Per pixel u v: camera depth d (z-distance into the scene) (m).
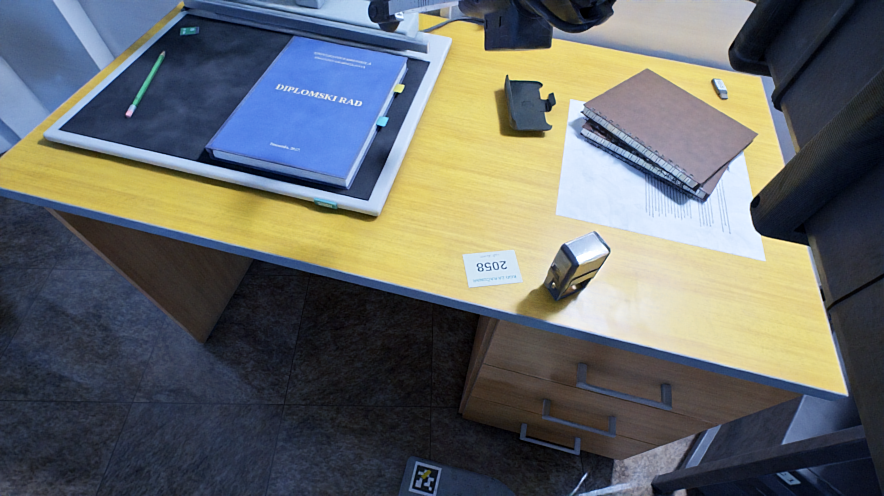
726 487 1.020
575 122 0.778
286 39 0.832
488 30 0.371
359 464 1.114
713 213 0.676
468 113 0.776
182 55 0.787
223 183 0.656
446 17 0.947
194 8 0.877
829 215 0.094
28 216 1.475
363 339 1.300
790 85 0.120
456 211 0.651
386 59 0.774
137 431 1.128
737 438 1.017
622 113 0.735
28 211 1.486
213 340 1.273
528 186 0.687
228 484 1.074
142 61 0.771
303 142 0.648
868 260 0.082
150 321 1.294
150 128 0.681
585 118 0.736
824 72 0.108
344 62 0.762
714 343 0.555
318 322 1.322
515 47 0.345
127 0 1.128
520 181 0.692
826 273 0.091
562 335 0.613
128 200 0.628
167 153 0.654
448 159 0.710
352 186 0.638
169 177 0.656
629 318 0.568
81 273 1.368
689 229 0.656
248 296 1.356
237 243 0.598
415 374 1.250
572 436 1.030
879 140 0.081
